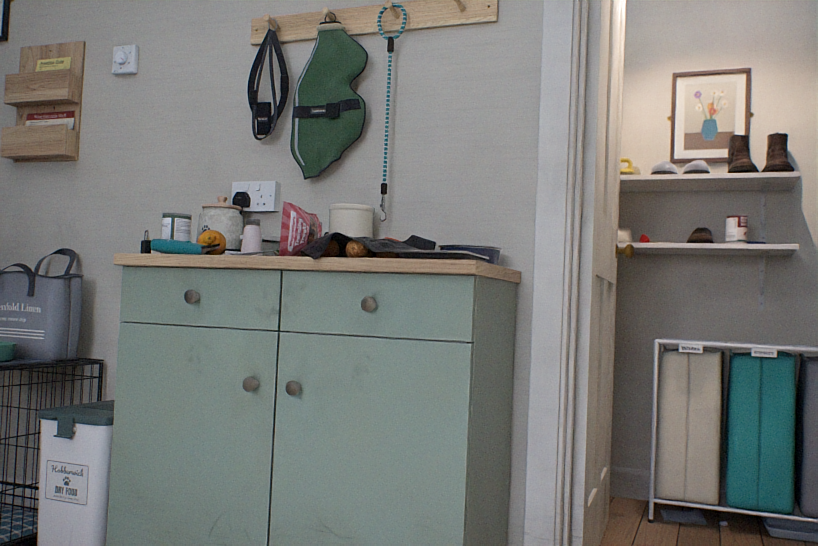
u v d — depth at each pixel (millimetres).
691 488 2793
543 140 1977
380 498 1679
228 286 1849
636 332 3230
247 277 1831
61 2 2618
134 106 2481
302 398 1761
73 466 2054
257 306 1817
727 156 3133
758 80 3113
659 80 3252
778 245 2771
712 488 2773
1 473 2600
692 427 2809
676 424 2824
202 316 1871
